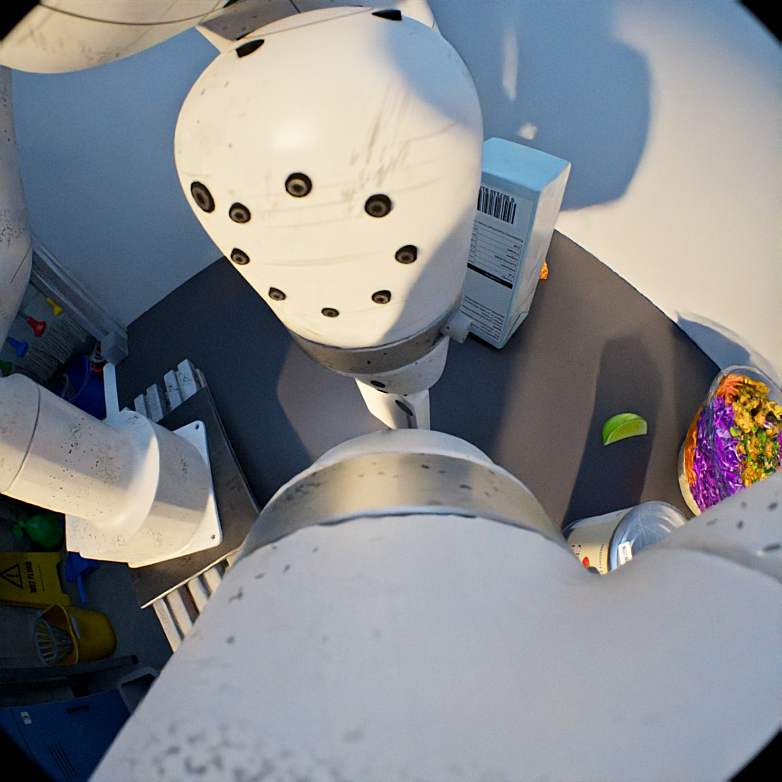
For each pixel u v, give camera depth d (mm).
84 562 998
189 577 236
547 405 322
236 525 256
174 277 479
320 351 113
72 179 256
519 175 185
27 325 948
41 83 129
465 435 319
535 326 368
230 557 249
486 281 279
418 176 51
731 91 112
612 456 286
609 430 287
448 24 302
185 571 239
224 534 253
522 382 337
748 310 233
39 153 194
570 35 203
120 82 208
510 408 326
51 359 1076
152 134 293
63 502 143
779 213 144
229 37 64
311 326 95
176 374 360
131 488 196
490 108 381
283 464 327
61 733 277
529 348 355
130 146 284
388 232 61
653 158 243
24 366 1034
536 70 276
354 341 100
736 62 84
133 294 445
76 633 633
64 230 293
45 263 277
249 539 50
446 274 85
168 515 213
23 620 627
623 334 348
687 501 244
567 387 328
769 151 117
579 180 353
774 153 113
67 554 1019
